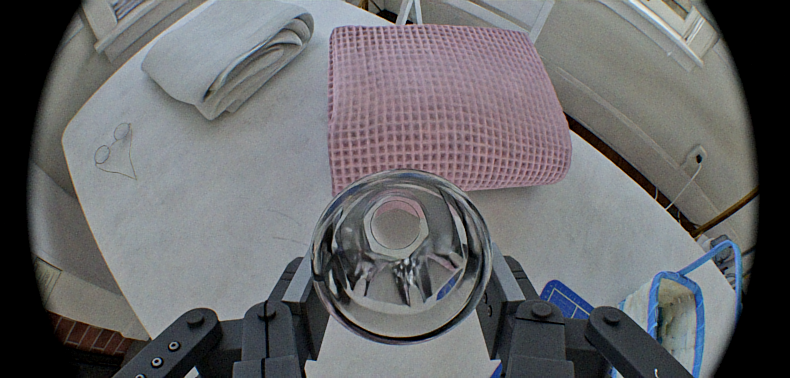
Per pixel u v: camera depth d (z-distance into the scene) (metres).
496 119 0.391
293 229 0.460
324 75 0.593
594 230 0.490
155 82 0.576
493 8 1.438
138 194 0.463
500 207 0.497
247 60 0.521
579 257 0.468
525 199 0.506
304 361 0.081
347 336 0.403
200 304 0.400
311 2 0.705
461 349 0.403
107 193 0.457
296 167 0.504
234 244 0.443
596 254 0.472
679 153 1.217
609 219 0.501
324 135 0.533
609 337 0.059
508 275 0.090
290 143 0.522
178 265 0.420
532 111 0.399
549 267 0.459
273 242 0.450
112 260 0.407
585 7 1.110
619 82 1.251
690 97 0.992
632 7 0.913
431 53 0.417
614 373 0.357
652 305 0.319
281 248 0.447
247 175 0.492
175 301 0.397
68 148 0.492
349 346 0.397
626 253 0.475
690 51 0.829
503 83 0.400
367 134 0.372
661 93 1.110
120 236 0.427
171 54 0.539
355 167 0.383
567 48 1.332
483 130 0.389
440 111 0.381
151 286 0.401
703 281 0.454
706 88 0.891
